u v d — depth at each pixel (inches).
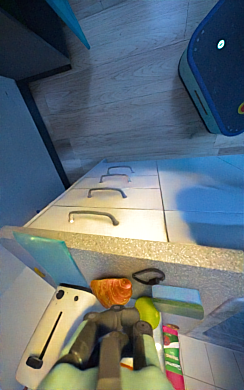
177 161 28.83
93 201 17.88
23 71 27.03
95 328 5.29
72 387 2.89
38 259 12.62
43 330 11.82
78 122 36.43
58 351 10.48
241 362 16.72
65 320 12.11
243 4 14.80
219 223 11.45
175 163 27.78
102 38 25.48
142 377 3.24
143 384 3.06
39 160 37.51
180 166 25.71
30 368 10.05
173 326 16.65
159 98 29.16
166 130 32.72
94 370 3.16
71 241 9.96
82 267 11.41
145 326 5.89
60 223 14.47
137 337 5.38
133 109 31.56
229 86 18.99
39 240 9.72
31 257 13.00
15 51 20.60
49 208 17.77
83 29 25.32
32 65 25.30
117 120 33.86
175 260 7.58
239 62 17.42
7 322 23.96
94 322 5.52
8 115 29.14
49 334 11.49
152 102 29.88
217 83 19.08
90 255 9.46
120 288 9.69
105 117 34.07
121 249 8.73
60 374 3.10
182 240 10.40
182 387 14.05
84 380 2.96
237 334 16.22
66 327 11.67
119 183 22.22
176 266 7.65
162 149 35.76
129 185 20.96
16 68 25.52
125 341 6.06
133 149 37.59
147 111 31.17
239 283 7.23
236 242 9.62
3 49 19.76
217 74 18.54
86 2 23.22
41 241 9.71
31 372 9.88
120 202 16.73
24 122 32.88
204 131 31.04
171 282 9.15
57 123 37.96
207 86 19.51
